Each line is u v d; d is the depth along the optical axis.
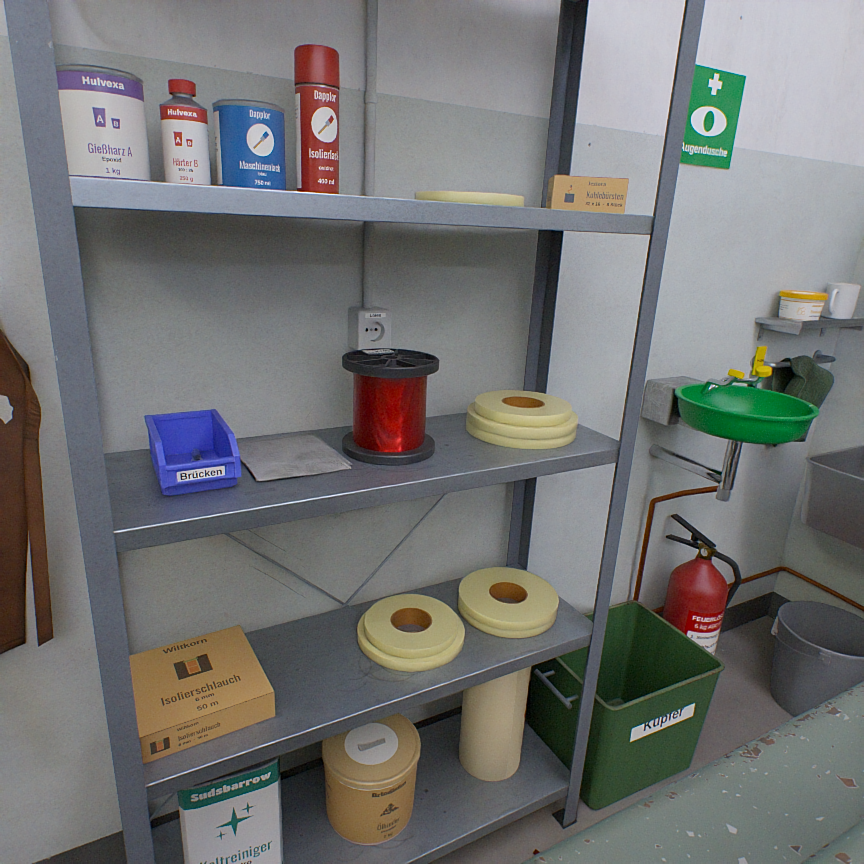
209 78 0.951
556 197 1.027
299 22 0.987
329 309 1.150
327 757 1.231
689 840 0.209
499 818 1.313
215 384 1.093
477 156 1.199
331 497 0.890
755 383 1.470
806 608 1.908
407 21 1.064
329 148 0.920
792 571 2.141
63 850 1.221
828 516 1.713
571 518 1.629
